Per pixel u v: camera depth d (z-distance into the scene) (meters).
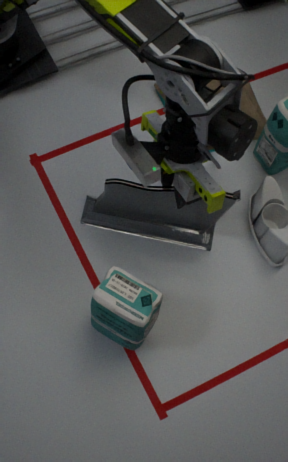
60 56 1.146
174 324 0.983
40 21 1.202
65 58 1.149
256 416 0.934
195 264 1.026
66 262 1.009
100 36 1.198
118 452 0.898
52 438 0.898
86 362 0.948
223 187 1.086
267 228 0.993
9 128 1.099
